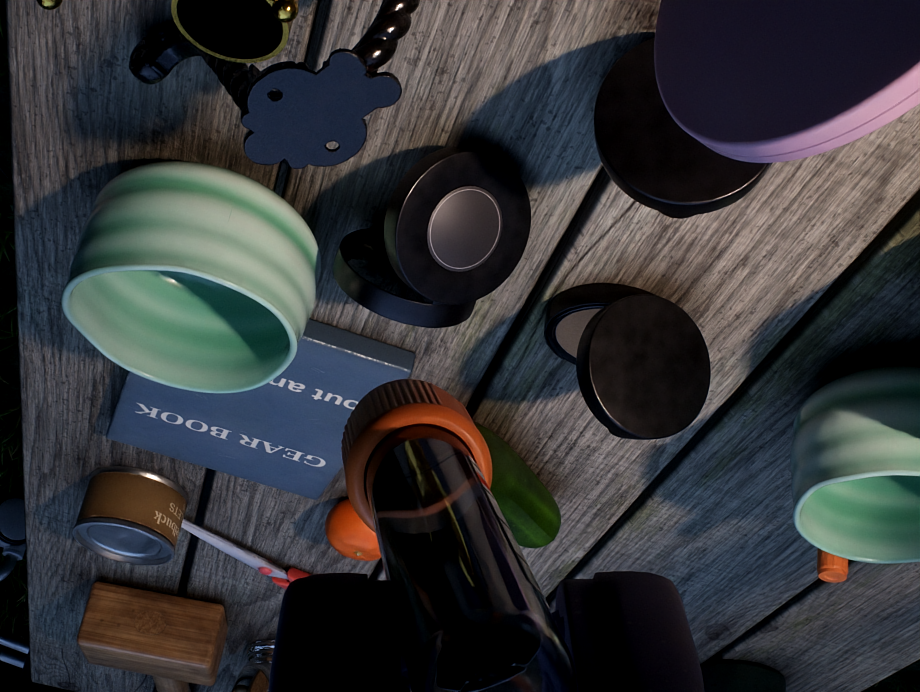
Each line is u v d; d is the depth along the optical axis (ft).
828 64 0.939
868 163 2.060
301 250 2.259
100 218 2.195
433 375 2.777
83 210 2.477
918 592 3.280
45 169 2.390
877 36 0.910
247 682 4.210
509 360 2.685
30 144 2.337
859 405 2.373
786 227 2.215
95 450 3.321
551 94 2.040
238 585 3.930
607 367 2.294
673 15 1.136
